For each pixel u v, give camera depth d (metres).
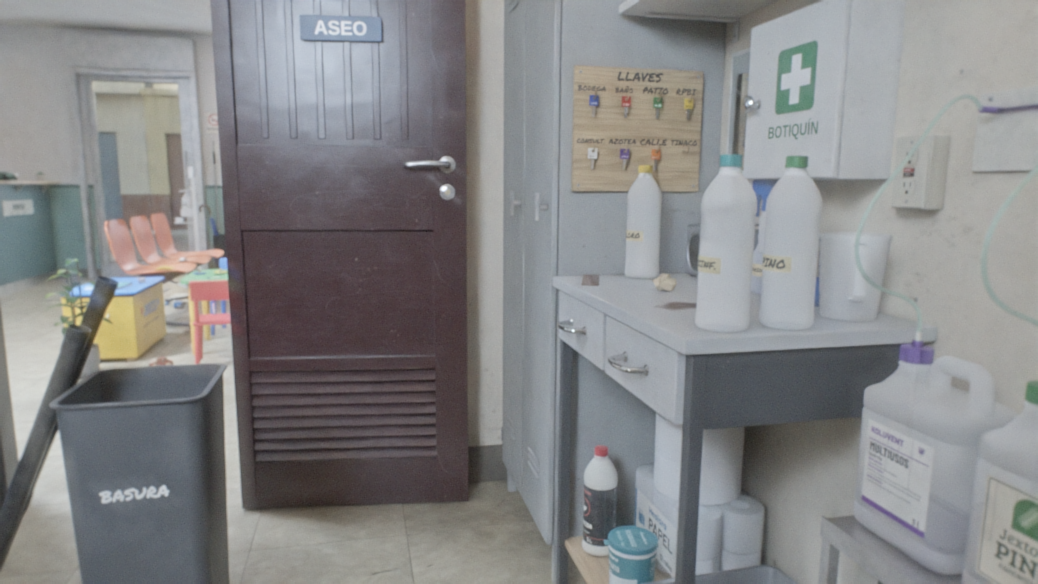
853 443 1.340
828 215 1.391
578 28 1.657
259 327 2.213
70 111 7.539
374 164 2.144
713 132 1.779
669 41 1.714
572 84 1.676
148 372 1.496
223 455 1.505
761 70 1.398
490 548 2.064
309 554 2.024
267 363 2.215
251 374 2.239
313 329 2.229
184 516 1.317
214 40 2.045
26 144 7.495
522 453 2.129
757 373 1.082
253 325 2.210
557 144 1.694
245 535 2.131
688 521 1.093
